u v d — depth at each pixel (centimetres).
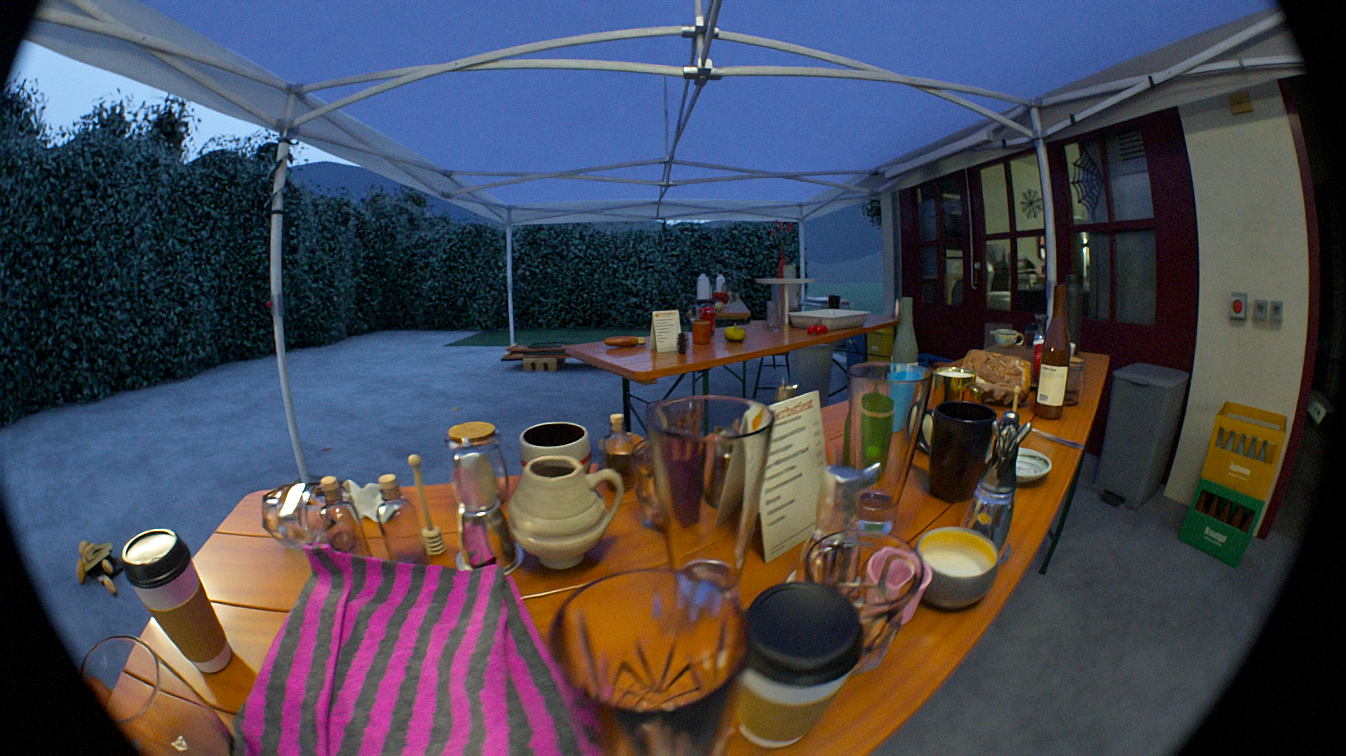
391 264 810.7
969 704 45.7
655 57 285.5
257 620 15.0
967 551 25.8
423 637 20.3
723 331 200.3
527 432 48.2
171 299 258.1
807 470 37.1
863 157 326.9
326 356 492.4
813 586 16.8
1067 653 42.9
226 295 369.6
